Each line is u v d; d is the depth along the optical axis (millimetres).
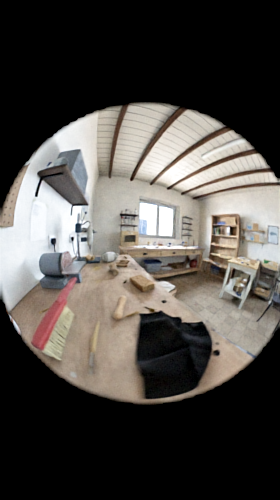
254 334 381
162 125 456
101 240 2118
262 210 1025
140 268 654
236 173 918
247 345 312
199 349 107
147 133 632
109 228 2138
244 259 1403
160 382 56
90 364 70
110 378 57
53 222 432
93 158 887
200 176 1563
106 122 330
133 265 712
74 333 133
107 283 413
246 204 1440
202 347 110
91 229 702
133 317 231
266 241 1070
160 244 2360
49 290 252
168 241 2828
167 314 244
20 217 134
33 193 171
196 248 2412
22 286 148
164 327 181
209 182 1643
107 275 501
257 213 1193
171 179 1975
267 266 930
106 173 1676
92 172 1119
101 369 71
